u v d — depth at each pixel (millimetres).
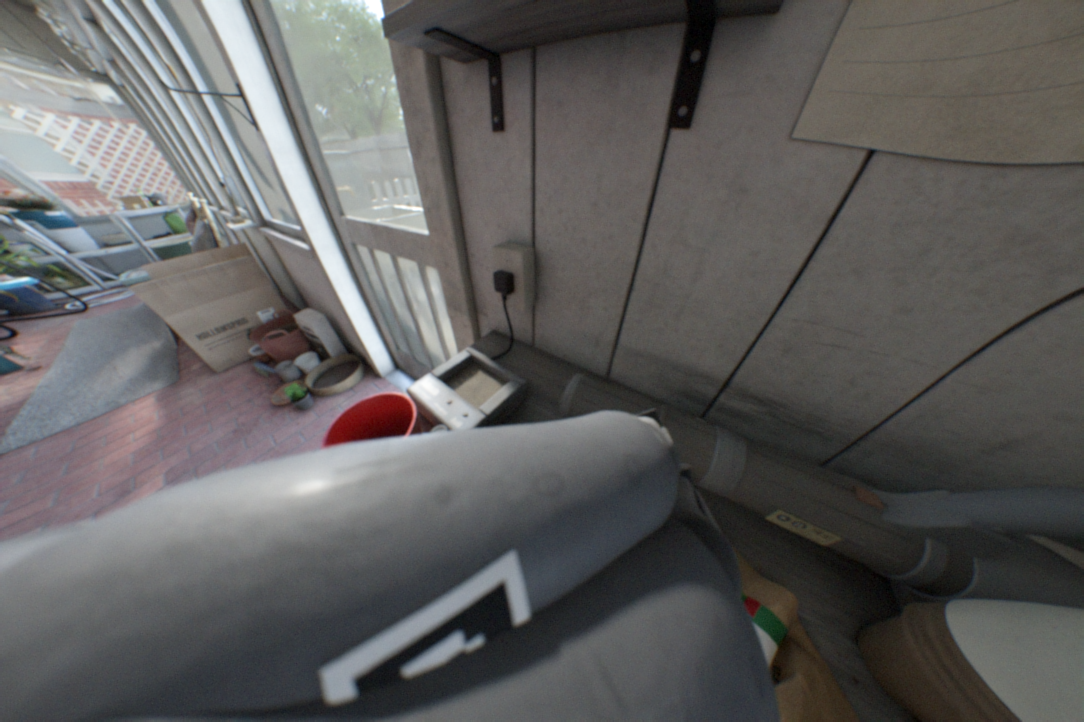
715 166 242
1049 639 115
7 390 1294
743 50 185
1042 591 150
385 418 332
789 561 250
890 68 147
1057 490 137
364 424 314
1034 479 207
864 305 227
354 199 860
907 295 204
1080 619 113
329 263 1069
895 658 163
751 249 262
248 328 1549
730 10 168
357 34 487
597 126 280
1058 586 150
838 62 159
